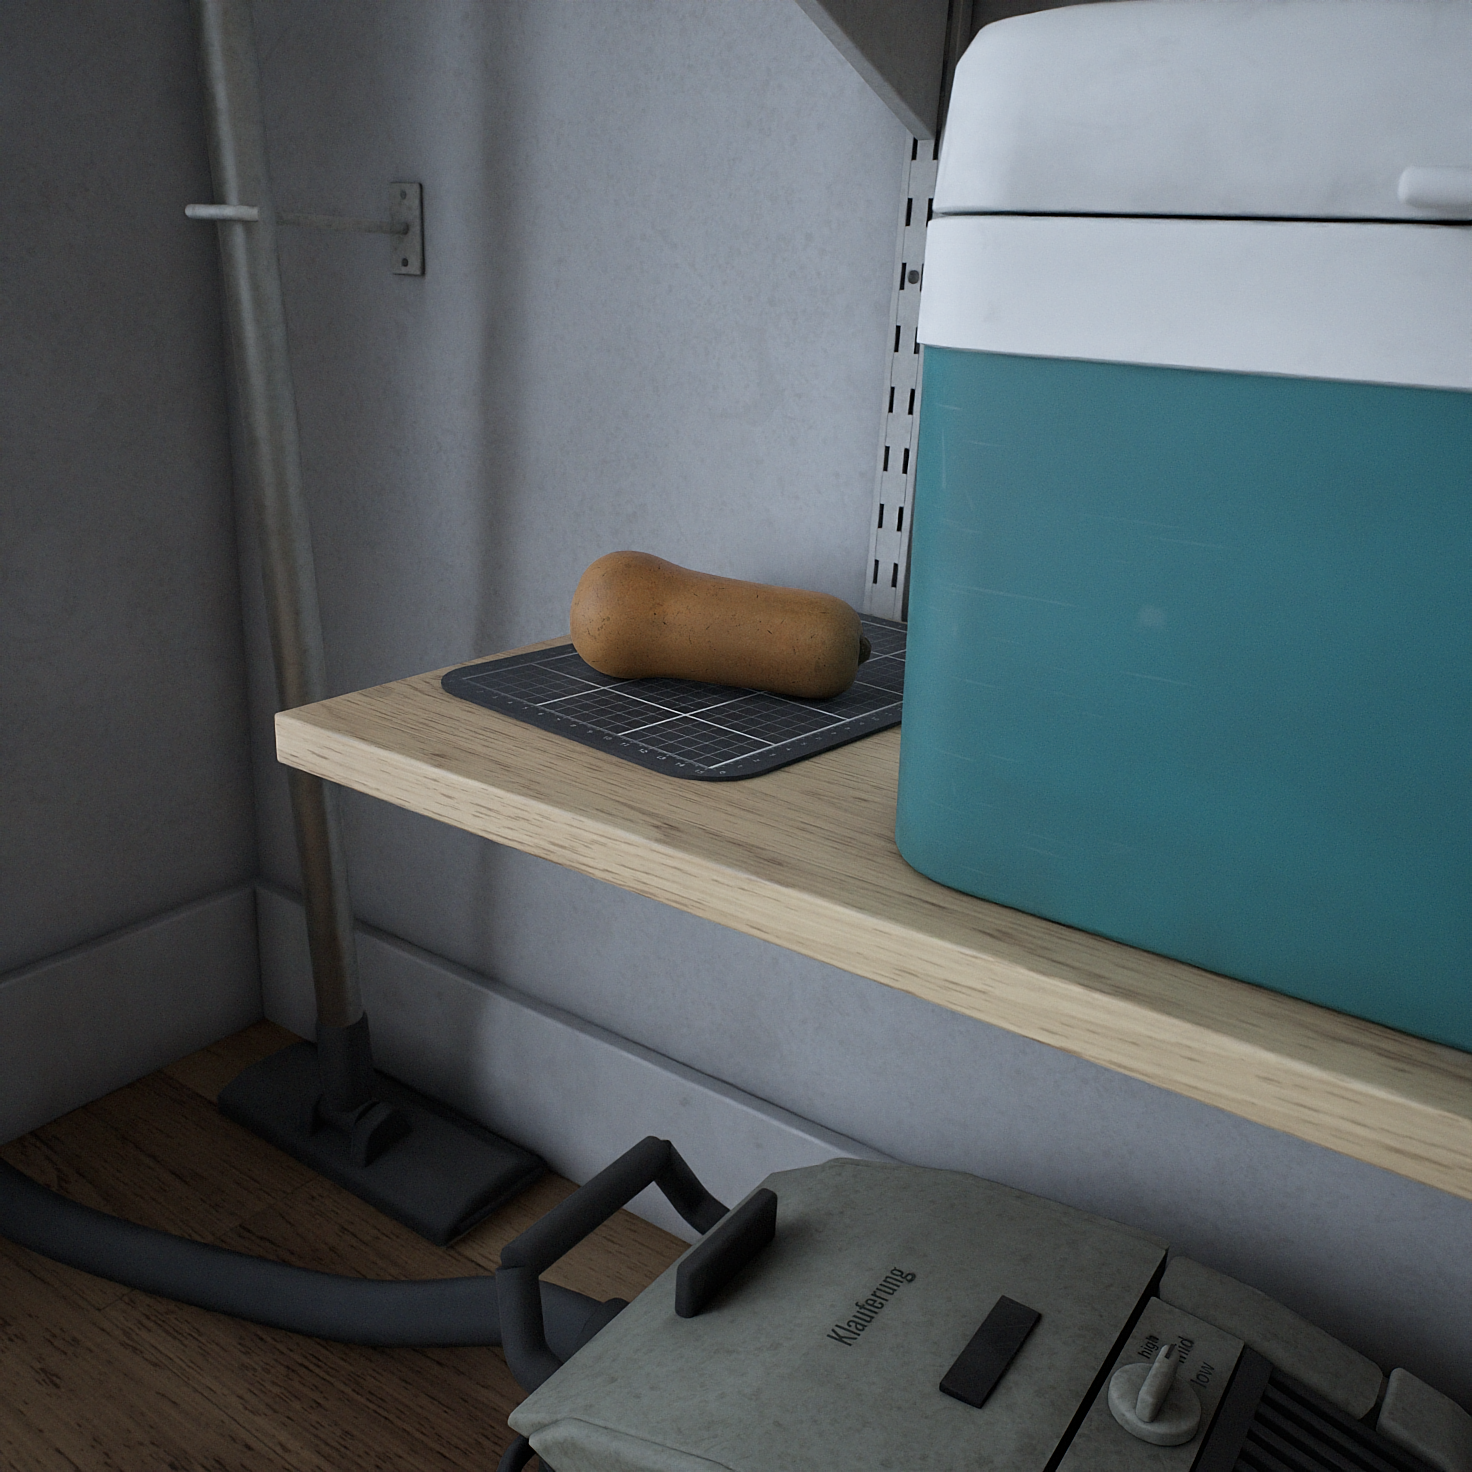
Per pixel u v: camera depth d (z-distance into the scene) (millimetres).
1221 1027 346
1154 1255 660
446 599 986
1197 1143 744
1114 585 357
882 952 397
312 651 879
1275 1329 624
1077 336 343
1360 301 305
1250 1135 725
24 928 1037
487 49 842
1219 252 319
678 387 821
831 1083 887
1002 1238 676
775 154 745
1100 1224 685
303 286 993
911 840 424
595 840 455
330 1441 801
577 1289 932
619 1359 632
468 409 927
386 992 1119
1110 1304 626
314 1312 847
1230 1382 600
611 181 812
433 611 998
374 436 988
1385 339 304
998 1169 826
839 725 560
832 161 726
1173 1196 761
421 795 502
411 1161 1004
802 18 716
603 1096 994
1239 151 313
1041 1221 688
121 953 1094
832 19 577
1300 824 346
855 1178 753
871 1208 717
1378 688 326
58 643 1006
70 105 923
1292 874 351
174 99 983
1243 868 358
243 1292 865
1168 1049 352
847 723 563
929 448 386
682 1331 642
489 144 859
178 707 1105
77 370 970
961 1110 831
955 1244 673
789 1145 898
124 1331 874
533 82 828
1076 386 349
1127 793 371
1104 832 379
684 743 528
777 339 773
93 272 963
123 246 977
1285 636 335
